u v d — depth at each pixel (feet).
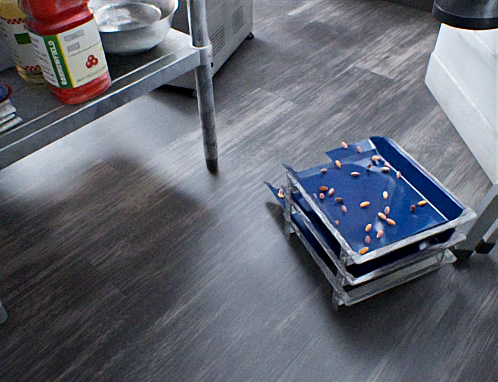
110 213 3.975
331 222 2.901
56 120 2.830
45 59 2.728
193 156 4.521
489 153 4.149
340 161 3.518
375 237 2.974
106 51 3.268
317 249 3.477
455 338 3.043
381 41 6.234
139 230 3.822
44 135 2.798
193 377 2.897
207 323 3.172
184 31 4.797
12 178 4.349
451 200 3.027
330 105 5.120
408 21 6.679
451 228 3.128
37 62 2.989
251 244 3.680
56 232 3.830
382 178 3.387
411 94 5.242
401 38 6.284
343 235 2.818
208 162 4.280
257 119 4.957
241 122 4.924
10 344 3.095
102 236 3.784
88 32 2.742
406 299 3.271
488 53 4.060
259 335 3.096
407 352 2.981
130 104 5.242
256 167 4.374
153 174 4.338
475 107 4.379
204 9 3.323
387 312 3.199
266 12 7.050
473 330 3.082
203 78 3.666
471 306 3.216
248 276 3.452
